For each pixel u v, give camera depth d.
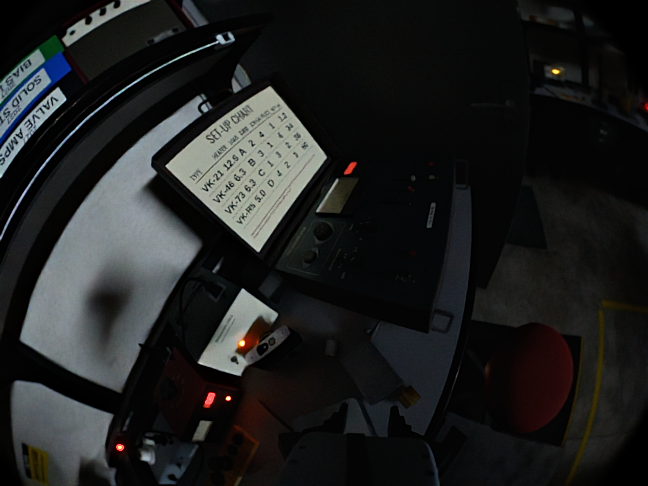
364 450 0.096
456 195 0.494
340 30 0.388
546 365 0.288
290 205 0.542
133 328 0.506
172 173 0.348
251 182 0.466
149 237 0.541
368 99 0.564
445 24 0.236
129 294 0.498
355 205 0.448
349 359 0.354
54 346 0.268
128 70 0.155
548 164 1.001
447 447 0.097
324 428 0.143
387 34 0.343
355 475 0.068
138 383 0.426
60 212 0.296
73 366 0.312
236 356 0.436
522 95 0.252
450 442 0.595
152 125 0.471
